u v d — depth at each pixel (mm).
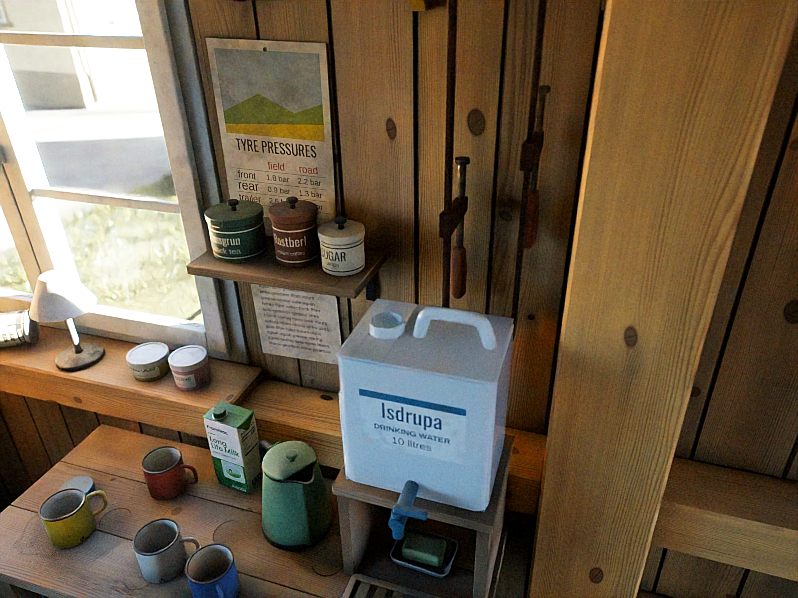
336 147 1133
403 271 1215
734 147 744
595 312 906
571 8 905
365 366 905
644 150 778
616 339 916
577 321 922
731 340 1069
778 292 1005
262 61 1094
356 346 935
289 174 1187
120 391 1418
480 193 1087
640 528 1075
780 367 1065
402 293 1241
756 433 1139
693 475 1168
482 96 1007
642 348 909
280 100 1118
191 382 1380
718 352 1086
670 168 778
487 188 1079
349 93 1075
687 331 874
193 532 1243
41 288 1383
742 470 1186
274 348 1423
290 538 1185
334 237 1060
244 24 1080
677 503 1109
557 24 920
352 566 1132
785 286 998
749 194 948
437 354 912
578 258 874
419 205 1137
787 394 1084
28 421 1921
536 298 1149
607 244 851
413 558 1157
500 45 961
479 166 1064
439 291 1213
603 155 796
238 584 1120
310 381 1445
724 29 692
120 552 1207
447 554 1179
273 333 1402
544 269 1116
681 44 711
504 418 1050
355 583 1105
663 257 835
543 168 1029
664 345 896
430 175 1102
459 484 959
